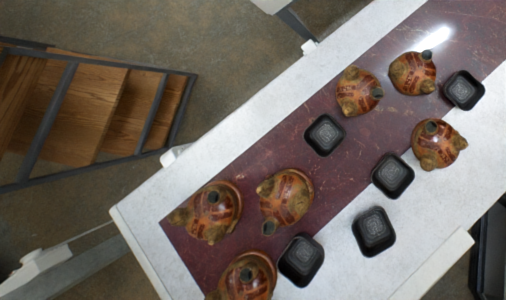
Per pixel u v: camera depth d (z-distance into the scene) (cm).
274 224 71.5
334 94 87.6
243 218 79.7
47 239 155.3
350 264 77.6
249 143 84.3
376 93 78.8
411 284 76.3
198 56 178.5
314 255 77.1
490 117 86.6
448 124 80.5
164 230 78.9
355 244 78.7
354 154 83.7
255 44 180.6
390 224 75.0
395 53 90.6
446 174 82.9
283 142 84.3
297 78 88.7
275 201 72.8
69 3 185.5
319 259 75.8
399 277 77.0
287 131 85.0
